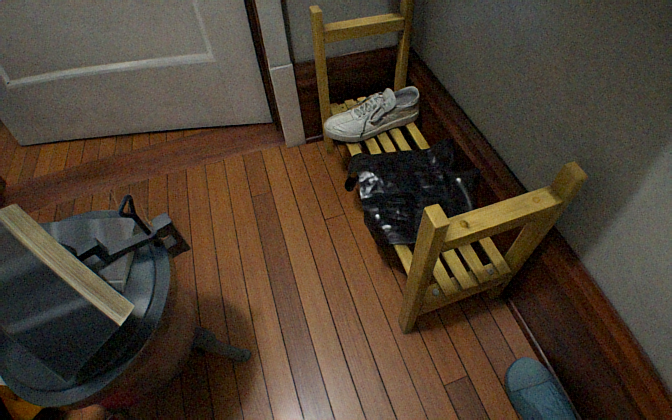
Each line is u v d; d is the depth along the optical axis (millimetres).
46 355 343
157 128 1140
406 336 786
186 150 1106
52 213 955
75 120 1065
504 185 737
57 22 826
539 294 712
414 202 805
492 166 762
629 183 473
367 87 1065
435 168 872
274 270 874
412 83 1006
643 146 438
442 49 849
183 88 1037
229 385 713
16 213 335
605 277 558
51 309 337
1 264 314
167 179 1041
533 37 568
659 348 480
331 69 979
